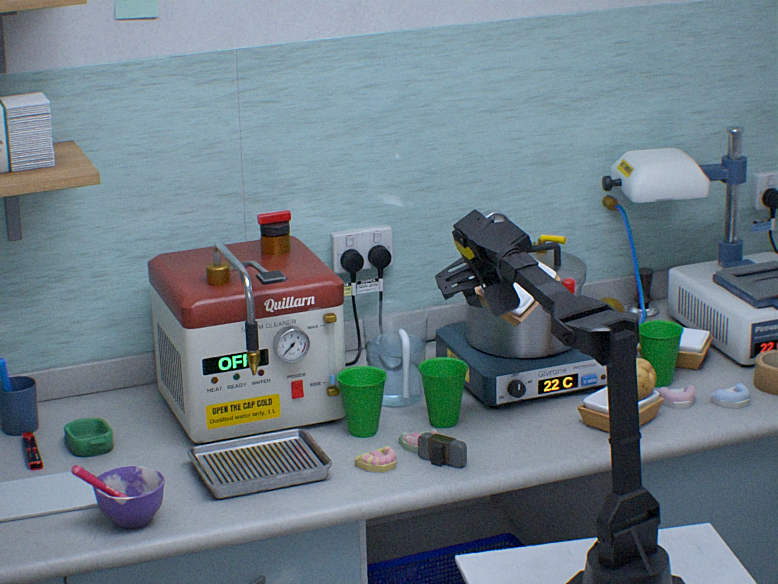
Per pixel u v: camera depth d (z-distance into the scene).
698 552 2.814
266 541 2.807
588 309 2.610
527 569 2.782
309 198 3.290
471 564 2.802
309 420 3.071
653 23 3.423
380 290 3.358
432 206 3.385
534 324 3.131
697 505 3.091
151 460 2.984
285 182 3.263
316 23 3.188
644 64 3.446
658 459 3.005
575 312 2.598
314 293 2.992
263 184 3.249
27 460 2.992
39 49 3.025
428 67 3.287
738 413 3.097
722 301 3.312
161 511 2.811
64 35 3.033
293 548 2.829
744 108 3.560
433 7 3.258
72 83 3.060
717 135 3.558
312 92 3.223
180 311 2.936
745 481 3.112
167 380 3.128
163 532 2.745
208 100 3.158
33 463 2.950
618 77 3.435
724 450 3.072
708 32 3.473
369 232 3.329
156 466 2.962
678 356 3.271
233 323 2.960
